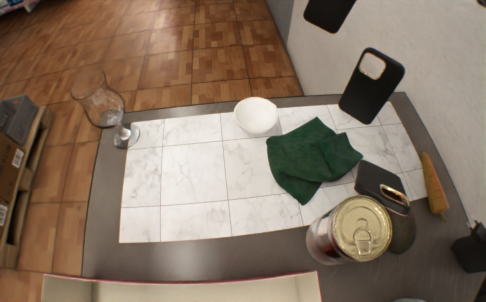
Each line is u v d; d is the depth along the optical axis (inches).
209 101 66.77
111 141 15.82
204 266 11.77
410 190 14.24
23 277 37.67
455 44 18.58
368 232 8.92
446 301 10.12
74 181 51.97
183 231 12.72
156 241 12.31
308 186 14.04
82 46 83.03
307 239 12.30
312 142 15.24
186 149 15.61
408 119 17.73
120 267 11.37
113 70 74.13
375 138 16.50
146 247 12.12
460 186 19.80
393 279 11.21
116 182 14.16
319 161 14.32
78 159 55.39
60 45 84.55
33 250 41.45
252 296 10.93
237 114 16.06
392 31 28.18
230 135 16.30
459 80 18.96
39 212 46.64
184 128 16.51
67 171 53.37
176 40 82.99
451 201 13.74
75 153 56.32
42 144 56.36
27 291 36.17
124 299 10.38
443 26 19.57
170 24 89.48
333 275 11.55
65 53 80.99
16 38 91.94
